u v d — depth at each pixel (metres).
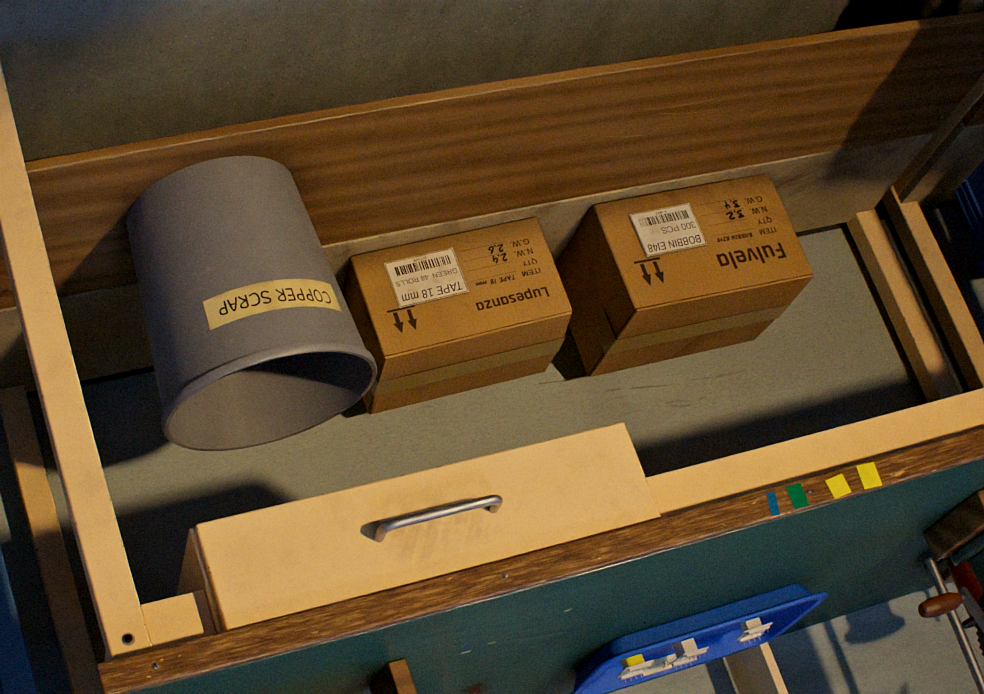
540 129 2.157
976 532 2.005
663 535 1.680
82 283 2.113
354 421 2.481
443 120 2.052
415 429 2.499
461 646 1.776
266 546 1.602
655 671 2.221
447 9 2.063
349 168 2.082
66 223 1.965
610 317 2.425
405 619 1.582
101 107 1.997
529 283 2.339
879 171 2.661
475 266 2.333
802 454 1.823
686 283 2.390
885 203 2.858
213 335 1.856
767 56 2.178
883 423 1.865
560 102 2.109
